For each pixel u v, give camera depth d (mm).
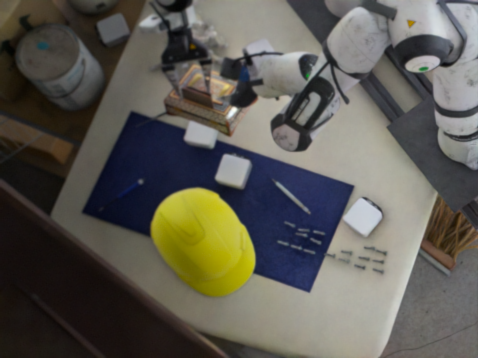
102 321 1768
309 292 2729
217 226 2642
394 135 2803
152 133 2878
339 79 2240
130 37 2987
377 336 2687
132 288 1611
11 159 3689
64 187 2853
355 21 2141
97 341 1798
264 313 2717
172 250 2629
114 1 3076
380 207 2765
